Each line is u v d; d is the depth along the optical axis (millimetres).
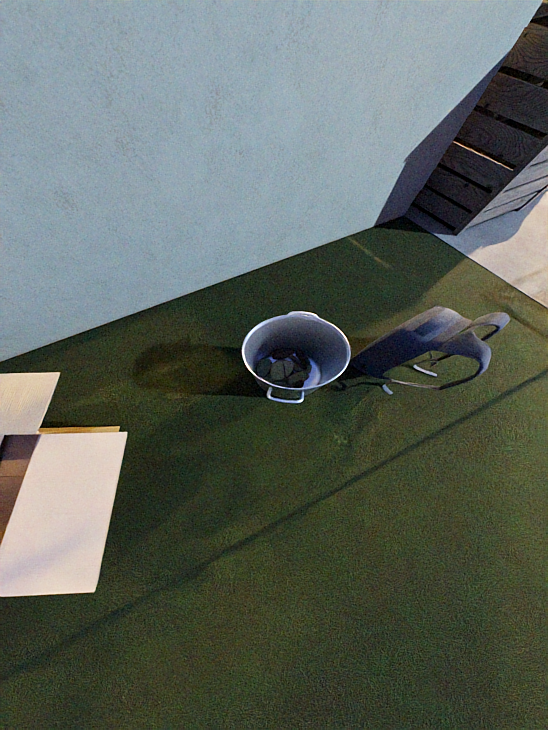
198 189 745
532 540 823
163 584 784
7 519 814
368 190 1087
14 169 528
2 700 684
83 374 1032
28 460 888
